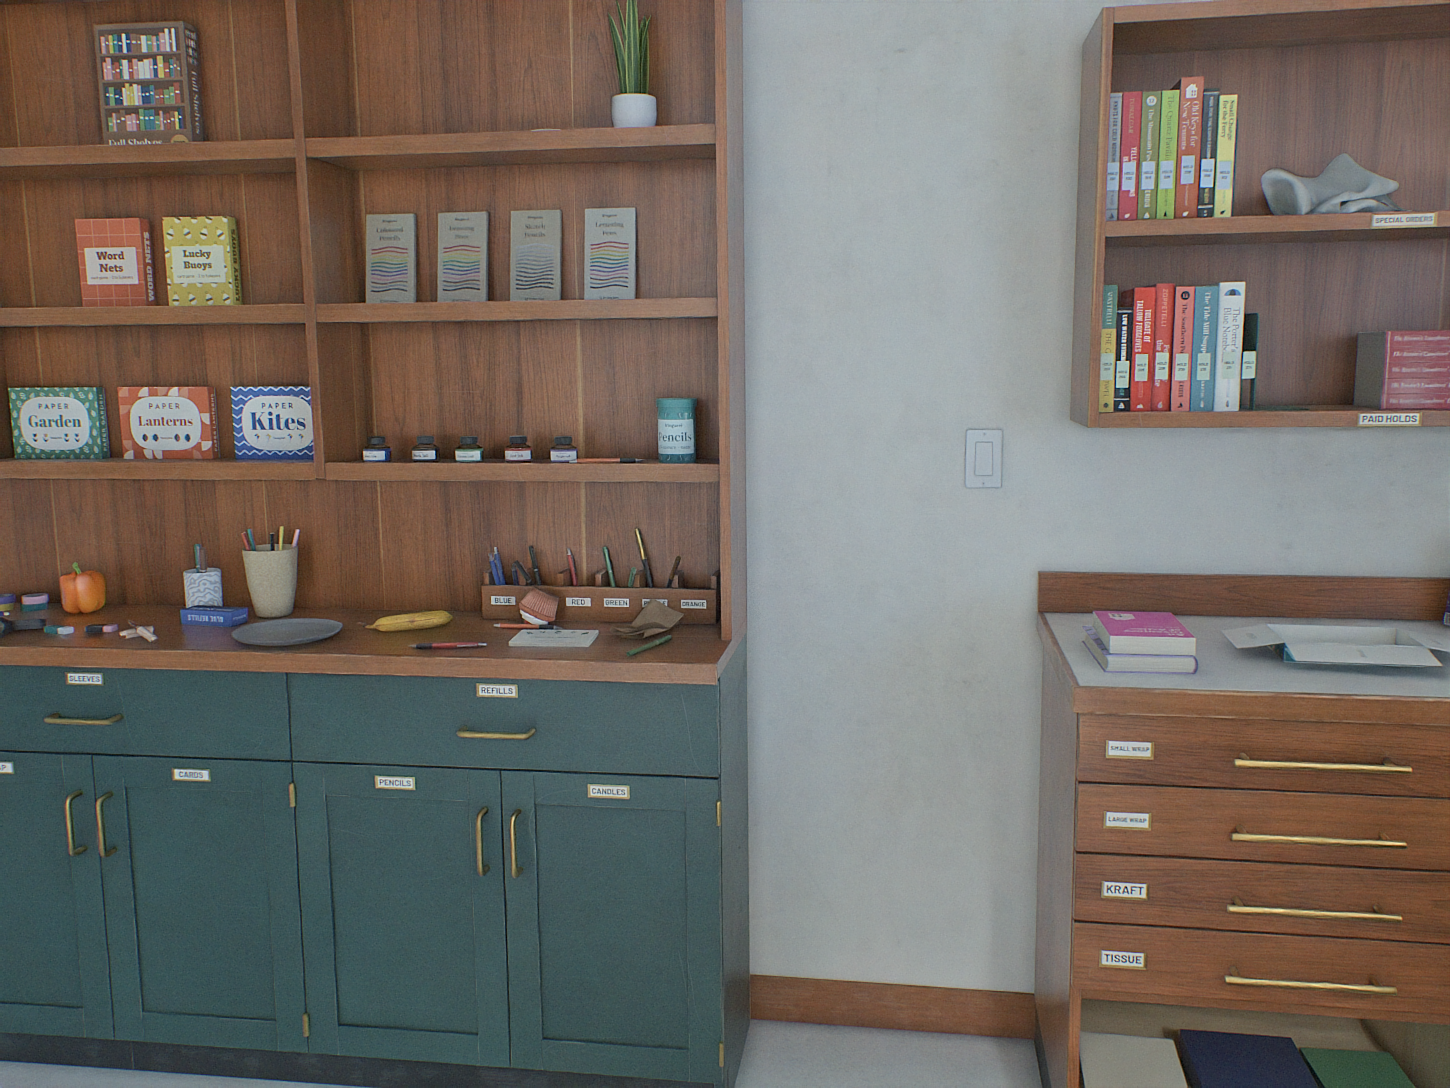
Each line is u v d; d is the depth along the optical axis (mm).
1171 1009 2491
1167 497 2408
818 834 2613
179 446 2636
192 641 2381
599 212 2450
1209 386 2158
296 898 2368
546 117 2454
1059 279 2380
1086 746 1940
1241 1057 2215
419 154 2311
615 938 2289
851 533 2510
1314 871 1916
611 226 2447
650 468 2326
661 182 2439
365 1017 2391
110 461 2499
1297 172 2282
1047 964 2338
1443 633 2248
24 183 2638
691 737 2204
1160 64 2290
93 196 2620
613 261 2446
